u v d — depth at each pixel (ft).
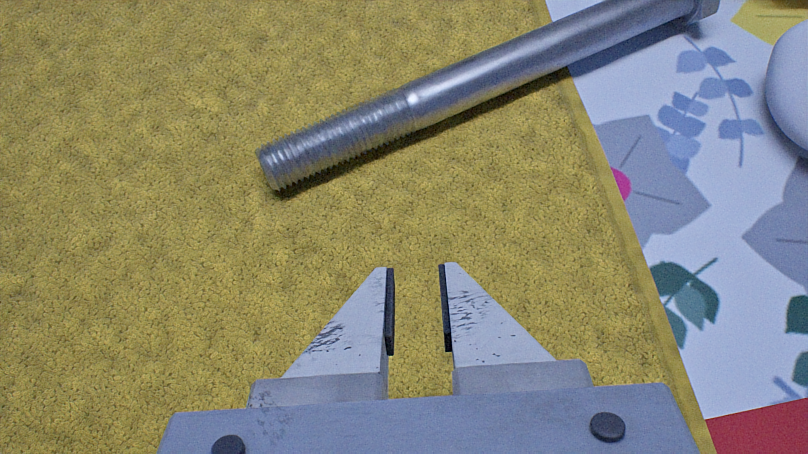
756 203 1.054
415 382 0.913
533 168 1.062
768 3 1.236
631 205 1.050
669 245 1.021
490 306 0.578
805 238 1.028
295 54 1.158
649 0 1.111
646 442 0.382
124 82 1.129
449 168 1.061
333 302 0.962
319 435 0.407
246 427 0.417
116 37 1.171
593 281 0.980
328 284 0.974
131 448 0.873
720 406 0.916
